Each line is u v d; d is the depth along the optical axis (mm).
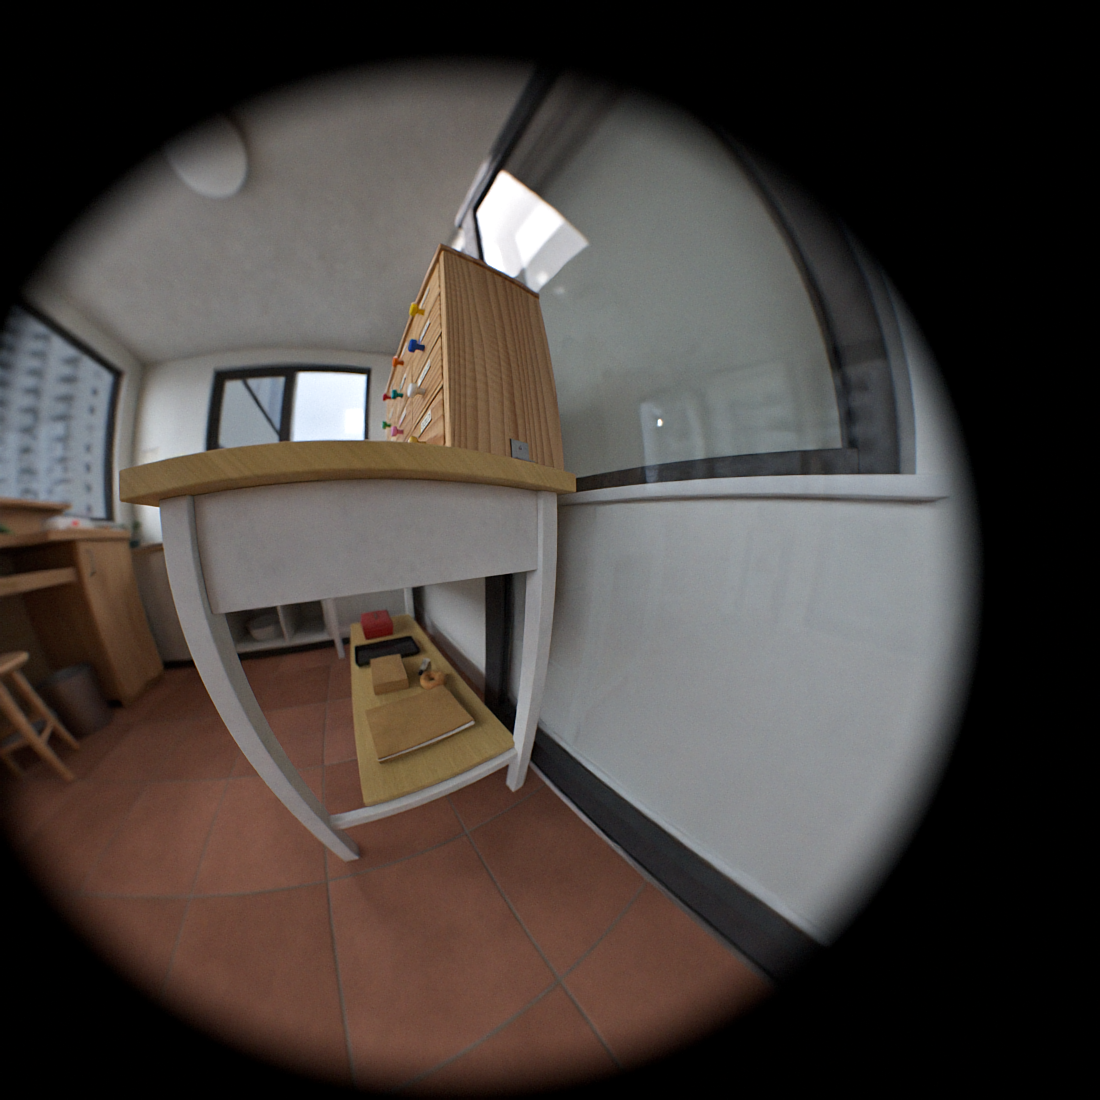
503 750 408
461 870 255
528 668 365
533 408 255
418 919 158
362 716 503
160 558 670
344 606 1251
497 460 229
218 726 523
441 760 384
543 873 230
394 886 215
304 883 181
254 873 162
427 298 211
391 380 471
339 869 230
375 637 975
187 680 713
